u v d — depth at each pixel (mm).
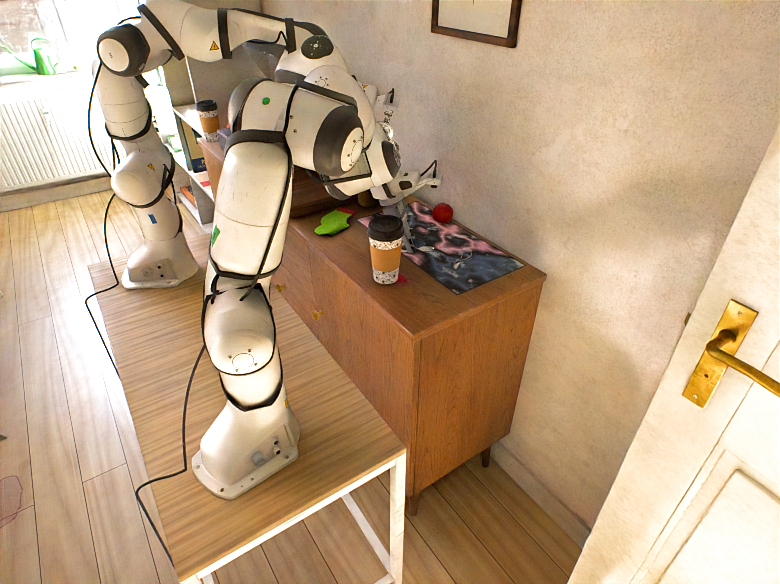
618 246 1073
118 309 1389
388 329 1173
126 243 3070
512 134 1219
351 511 1488
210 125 2045
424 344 1107
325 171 728
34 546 1524
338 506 1635
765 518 801
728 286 729
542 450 1542
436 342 1130
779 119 761
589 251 1142
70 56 3322
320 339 1640
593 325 1205
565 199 1150
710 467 856
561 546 1527
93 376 2124
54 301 2570
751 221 675
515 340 1344
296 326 1328
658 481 959
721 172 854
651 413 923
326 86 767
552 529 1572
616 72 950
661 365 1082
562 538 1548
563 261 1217
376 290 1193
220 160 1914
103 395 2035
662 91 891
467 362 1254
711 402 811
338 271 1282
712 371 787
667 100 889
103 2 3298
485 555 1504
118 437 1862
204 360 1219
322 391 1135
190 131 2763
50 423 1916
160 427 1049
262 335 748
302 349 1253
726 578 902
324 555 1503
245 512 893
